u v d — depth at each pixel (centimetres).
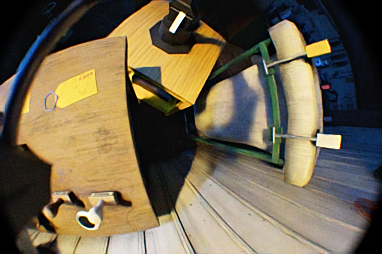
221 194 38.0
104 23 63.0
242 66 135.6
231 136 51.4
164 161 84.4
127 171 19.4
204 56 42.4
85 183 15.7
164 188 46.7
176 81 38.7
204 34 41.5
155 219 22.1
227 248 16.4
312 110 14.4
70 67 12.6
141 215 20.8
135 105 58.9
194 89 41.7
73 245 11.0
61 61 11.2
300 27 144.8
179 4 19.3
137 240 20.0
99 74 15.7
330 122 86.5
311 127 15.1
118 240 18.7
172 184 50.4
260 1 50.3
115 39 15.7
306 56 12.3
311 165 15.7
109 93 17.0
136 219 20.3
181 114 105.9
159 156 99.2
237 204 30.7
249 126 39.6
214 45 44.0
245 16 79.2
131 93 36.7
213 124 62.3
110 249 15.1
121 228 18.7
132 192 19.9
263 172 45.1
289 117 19.9
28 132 8.7
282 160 24.3
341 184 14.0
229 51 125.0
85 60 13.9
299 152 18.2
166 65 36.7
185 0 17.6
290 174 20.5
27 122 8.4
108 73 16.4
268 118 30.9
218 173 54.9
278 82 23.8
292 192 26.1
